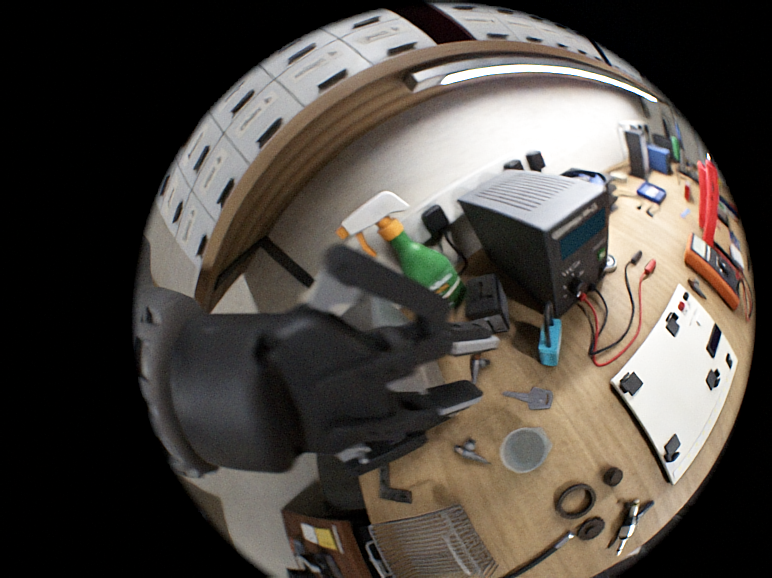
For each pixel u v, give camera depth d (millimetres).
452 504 163
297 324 56
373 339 98
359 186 255
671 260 150
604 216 144
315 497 600
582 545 55
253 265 243
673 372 99
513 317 275
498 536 113
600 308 206
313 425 67
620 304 190
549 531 92
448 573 86
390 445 101
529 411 194
